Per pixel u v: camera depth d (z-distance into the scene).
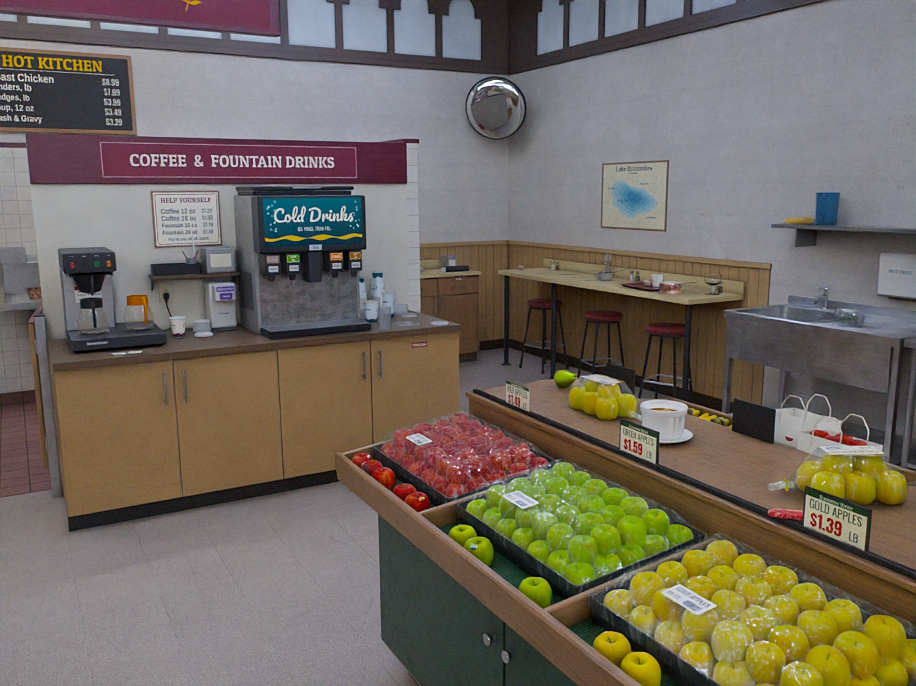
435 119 7.926
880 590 1.565
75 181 4.364
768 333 4.934
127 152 4.465
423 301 7.605
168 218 4.630
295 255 4.449
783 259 5.526
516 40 8.043
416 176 5.368
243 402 4.298
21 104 6.195
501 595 1.803
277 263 4.408
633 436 2.171
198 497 4.341
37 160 4.262
